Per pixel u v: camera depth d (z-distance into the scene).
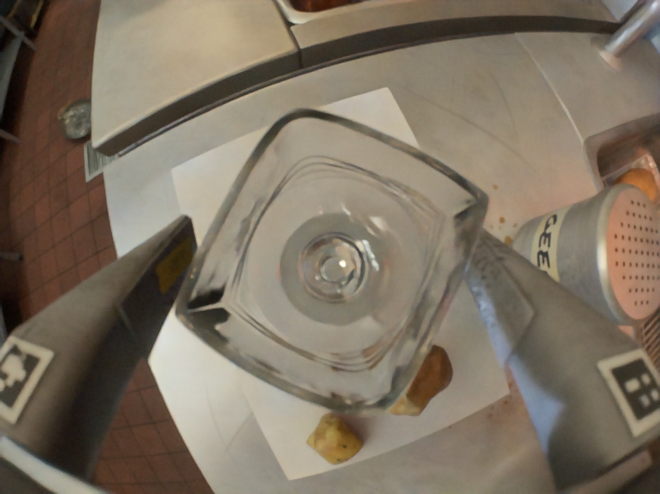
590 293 0.114
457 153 0.205
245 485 0.179
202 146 0.208
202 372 0.190
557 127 0.208
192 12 0.227
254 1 0.226
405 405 0.160
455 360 0.188
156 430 1.024
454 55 0.216
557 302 0.060
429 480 0.178
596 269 0.107
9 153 1.203
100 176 1.155
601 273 0.105
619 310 0.101
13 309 1.086
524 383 0.059
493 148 0.206
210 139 0.209
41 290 1.098
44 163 1.178
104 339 0.053
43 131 1.205
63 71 1.256
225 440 0.184
